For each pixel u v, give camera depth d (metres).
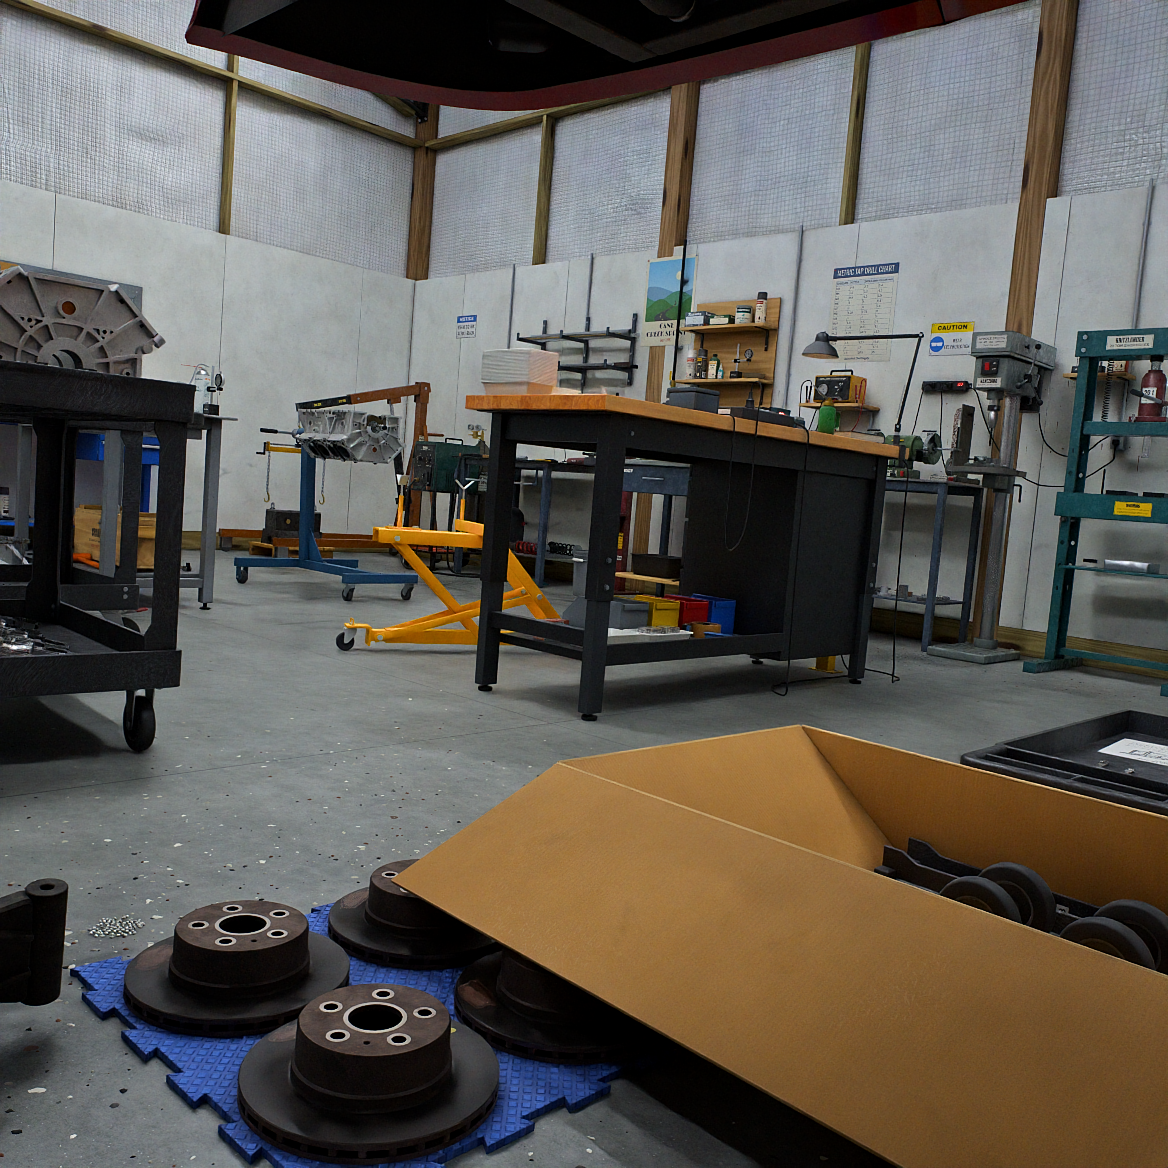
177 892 1.681
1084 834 1.786
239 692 3.194
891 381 6.213
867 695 4.047
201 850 1.871
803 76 6.761
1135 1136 0.924
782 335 6.730
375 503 9.326
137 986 1.308
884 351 6.242
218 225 8.181
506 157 8.712
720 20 1.269
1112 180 5.492
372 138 9.043
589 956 1.284
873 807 2.070
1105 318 5.398
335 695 3.262
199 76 7.947
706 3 1.280
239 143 8.221
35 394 2.176
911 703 3.950
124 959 1.444
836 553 4.104
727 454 3.515
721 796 1.880
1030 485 5.660
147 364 7.786
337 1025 1.144
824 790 2.058
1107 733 3.019
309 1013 1.165
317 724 2.871
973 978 1.125
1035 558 5.643
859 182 6.496
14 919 1.193
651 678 4.034
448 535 4.163
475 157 8.970
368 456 5.836
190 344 7.996
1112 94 5.491
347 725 2.887
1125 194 5.331
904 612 6.164
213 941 1.321
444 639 4.232
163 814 2.044
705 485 4.147
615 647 3.243
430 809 2.210
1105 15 5.513
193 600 5.211
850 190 6.457
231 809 2.107
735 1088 1.247
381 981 1.419
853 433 4.015
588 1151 1.105
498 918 1.388
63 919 1.229
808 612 4.011
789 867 1.356
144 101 7.674
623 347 7.661
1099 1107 0.957
